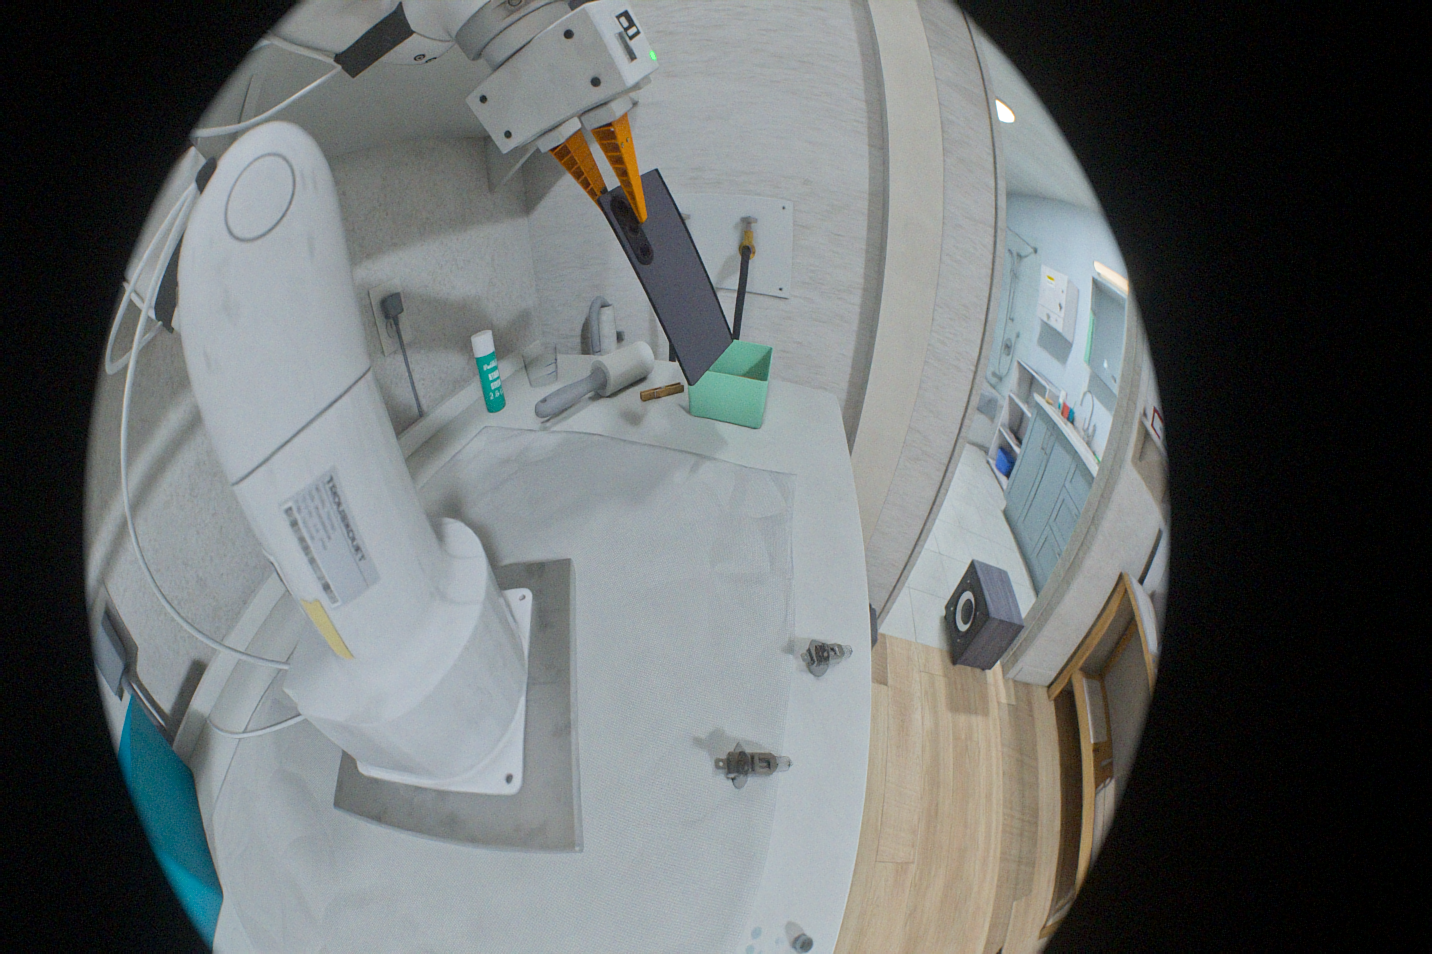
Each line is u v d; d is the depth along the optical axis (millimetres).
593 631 249
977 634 820
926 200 295
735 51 311
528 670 211
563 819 149
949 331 509
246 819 99
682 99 422
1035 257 763
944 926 320
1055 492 823
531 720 188
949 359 543
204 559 209
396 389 529
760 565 275
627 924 120
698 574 276
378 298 433
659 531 313
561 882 137
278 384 61
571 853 149
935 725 836
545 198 658
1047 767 404
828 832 137
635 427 446
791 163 424
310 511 82
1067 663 518
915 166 269
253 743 153
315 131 140
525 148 486
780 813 152
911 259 379
